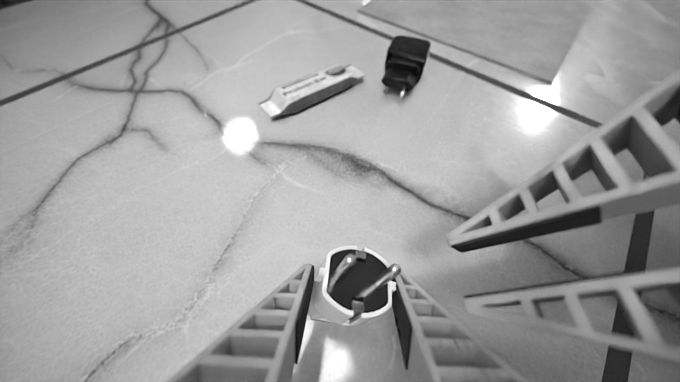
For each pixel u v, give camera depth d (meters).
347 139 0.273
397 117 0.292
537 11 0.435
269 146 0.265
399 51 0.297
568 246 0.212
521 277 0.197
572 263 0.204
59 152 0.256
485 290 0.192
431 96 0.314
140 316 0.179
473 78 0.335
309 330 0.176
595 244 0.213
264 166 0.251
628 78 0.341
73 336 0.171
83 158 0.253
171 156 0.256
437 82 0.329
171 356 0.166
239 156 0.257
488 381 0.074
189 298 0.185
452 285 0.193
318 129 0.280
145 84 0.317
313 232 0.215
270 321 0.097
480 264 0.202
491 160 0.260
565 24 0.412
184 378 0.070
